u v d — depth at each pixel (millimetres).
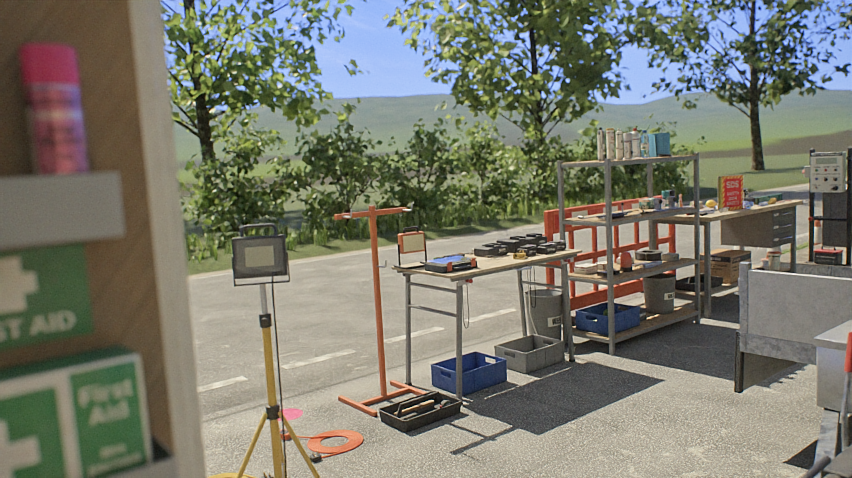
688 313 5515
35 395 838
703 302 6389
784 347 3004
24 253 904
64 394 858
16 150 893
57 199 851
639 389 4177
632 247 6414
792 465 3096
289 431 2509
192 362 1132
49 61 846
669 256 5525
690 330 5447
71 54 869
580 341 5303
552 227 5677
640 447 3367
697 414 3741
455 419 3857
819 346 2501
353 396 4330
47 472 847
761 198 6532
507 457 3336
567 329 4767
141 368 1008
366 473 3246
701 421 3643
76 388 866
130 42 974
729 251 6421
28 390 833
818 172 6955
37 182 836
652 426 3613
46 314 925
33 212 835
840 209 8056
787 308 2975
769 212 6433
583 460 3259
